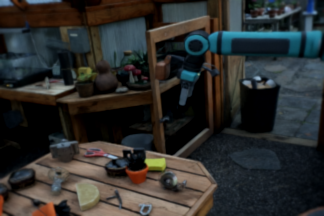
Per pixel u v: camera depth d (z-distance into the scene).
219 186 2.530
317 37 1.028
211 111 3.259
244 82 3.351
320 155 2.826
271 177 2.587
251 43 1.085
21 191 1.260
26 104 3.655
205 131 3.228
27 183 1.268
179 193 1.166
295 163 2.745
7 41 3.370
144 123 3.250
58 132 2.952
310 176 2.552
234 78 3.649
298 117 3.614
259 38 1.075
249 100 3.216
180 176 1.268
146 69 2.697
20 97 2.693
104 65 2.435
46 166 1.430
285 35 1.059
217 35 1.108
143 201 1.139
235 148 3.083
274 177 2.588
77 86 2.421
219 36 1.105
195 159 2.941
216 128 3.363
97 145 1.583
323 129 2.815
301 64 5.734
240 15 3.716
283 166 2.715
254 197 2.367
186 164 1.349
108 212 1.098
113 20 2.834
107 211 1.103
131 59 2.742
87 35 2.687
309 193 2.360
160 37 2.347
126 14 2.961
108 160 1.434
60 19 2.794
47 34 3.040
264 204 2.289
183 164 1.351
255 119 3.255
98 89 2.479
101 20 2.717
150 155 1.446
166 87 2.509
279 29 7.165
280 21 8.081
